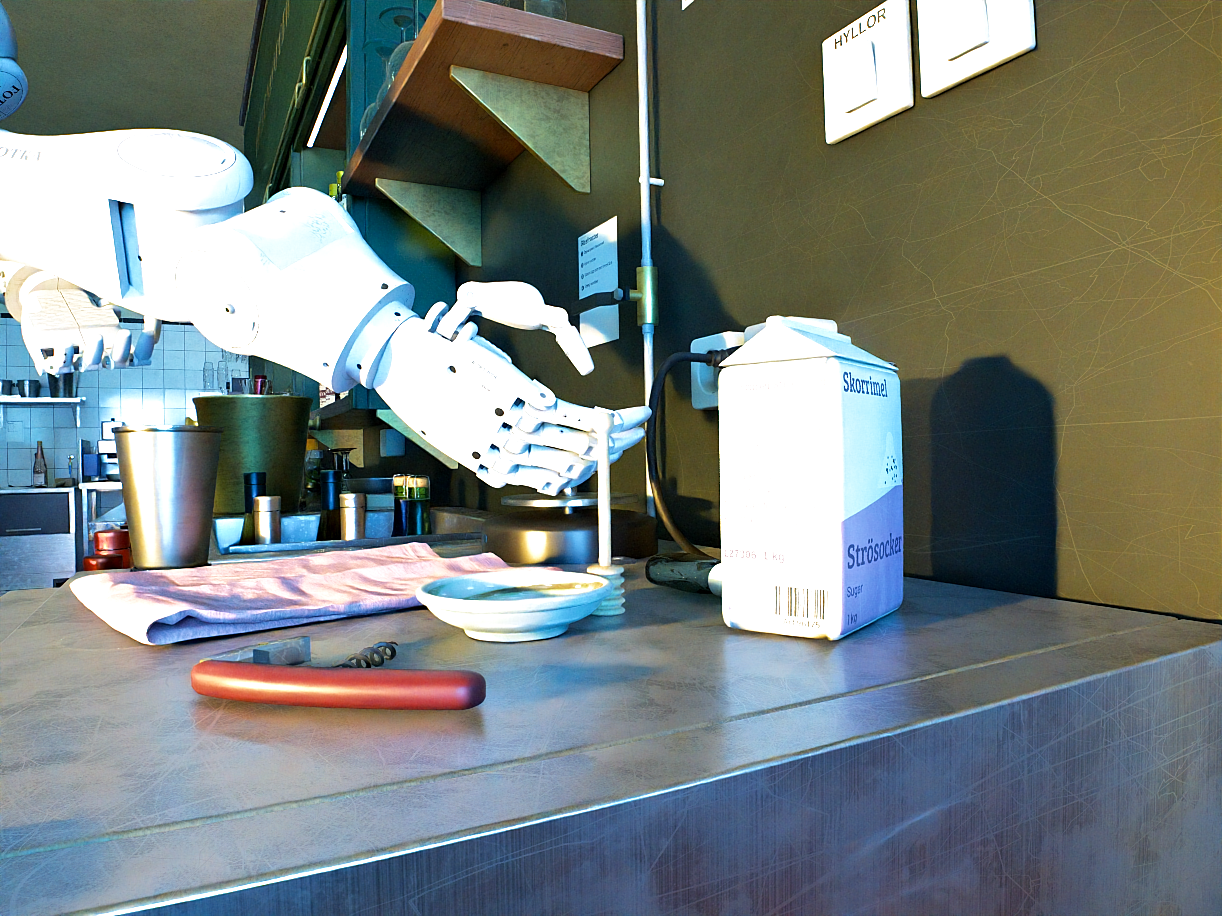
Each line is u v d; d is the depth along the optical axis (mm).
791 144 676
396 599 447
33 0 2908
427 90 993
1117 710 305
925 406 559
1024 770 278
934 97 543
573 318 1063
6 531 5080
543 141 982
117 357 647
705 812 215
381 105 1084
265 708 278
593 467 515
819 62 643
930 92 536
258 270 432
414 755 232
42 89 3631
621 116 937
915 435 567
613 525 664
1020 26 473
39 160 441
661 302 867
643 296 841
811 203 656
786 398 369
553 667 330
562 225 1089
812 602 362
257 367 3514
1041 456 481
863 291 608
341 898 171
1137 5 419
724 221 763
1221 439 391
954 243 533
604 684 304
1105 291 443
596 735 247
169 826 186
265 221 455
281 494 1425
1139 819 313
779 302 695
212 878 162
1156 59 412
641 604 468
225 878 163
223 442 1377
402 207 1322
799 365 366
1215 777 343
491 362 459
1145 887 316
